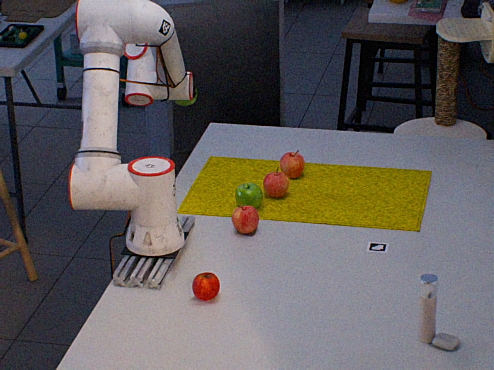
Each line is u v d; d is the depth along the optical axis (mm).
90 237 5214
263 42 5227
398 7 4735
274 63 5275
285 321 3117
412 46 5295
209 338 3057
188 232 3466
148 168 3316
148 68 3775
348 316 3131
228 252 3438
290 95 6559
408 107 6377
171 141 5288
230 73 5241
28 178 5737
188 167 3933
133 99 3771
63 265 5010
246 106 5316
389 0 4787
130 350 3018
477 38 4205
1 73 4827
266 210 3648
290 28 7514
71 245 5157
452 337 2994
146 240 3357
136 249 3362
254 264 3376
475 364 2931
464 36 4203
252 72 5265
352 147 4038
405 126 4402
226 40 5181
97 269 4974
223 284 3286
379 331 3067
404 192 3731
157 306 3195
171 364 2961
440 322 3096
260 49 5235
